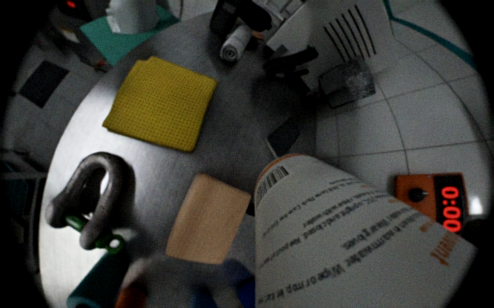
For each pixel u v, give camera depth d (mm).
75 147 60
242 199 155
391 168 156
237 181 203
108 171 81
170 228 132
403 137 139
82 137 67
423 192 64
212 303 108
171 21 206
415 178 91
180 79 147
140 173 120
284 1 285
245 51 250
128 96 102
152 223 119
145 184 122
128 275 73
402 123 143
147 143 128
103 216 65
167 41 137
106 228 67
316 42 203
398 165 141
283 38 229
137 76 107
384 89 192
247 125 226
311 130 386
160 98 131
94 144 80
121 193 100
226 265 168
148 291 81
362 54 163
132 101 107
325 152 354
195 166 166
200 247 114
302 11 138
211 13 196
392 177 149
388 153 170
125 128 100
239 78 228
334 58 222
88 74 352
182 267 126
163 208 132
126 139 110
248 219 206
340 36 155
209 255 118
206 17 186
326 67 262
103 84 81
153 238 114
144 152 125
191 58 168
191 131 155
